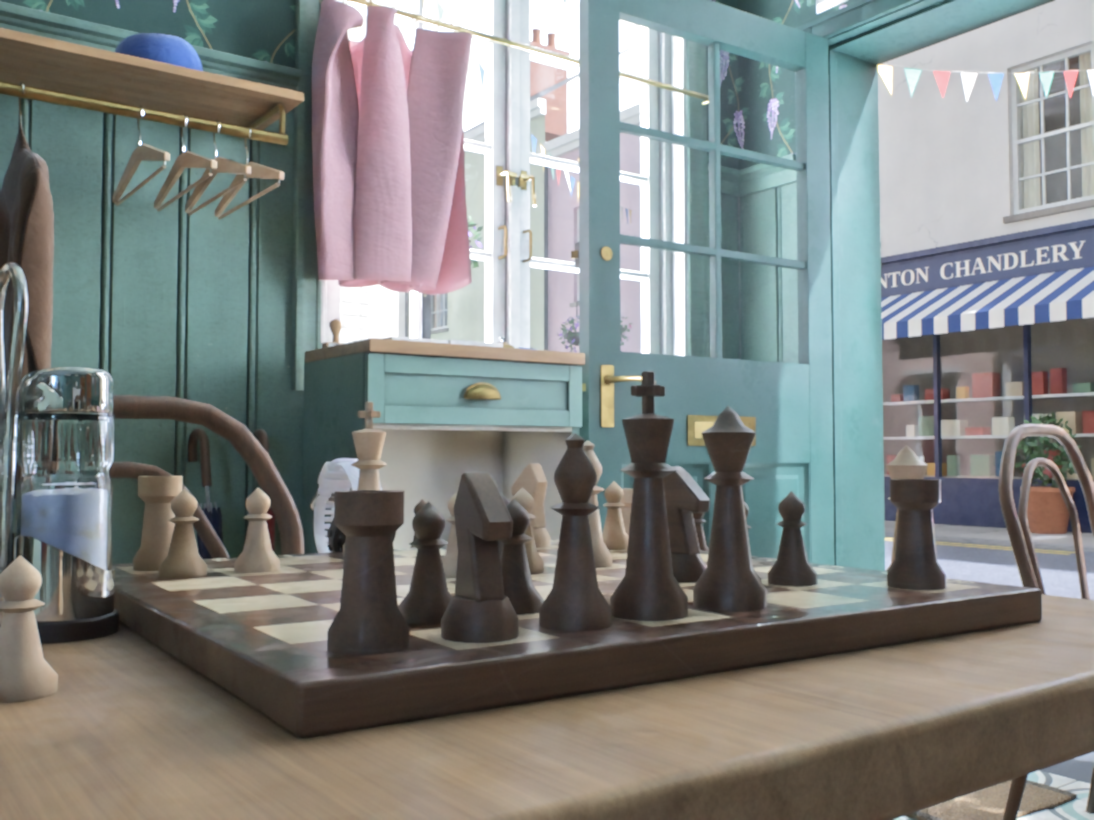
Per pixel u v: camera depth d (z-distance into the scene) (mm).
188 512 559
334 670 313
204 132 2520
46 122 2312
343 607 346
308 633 378
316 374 2511
